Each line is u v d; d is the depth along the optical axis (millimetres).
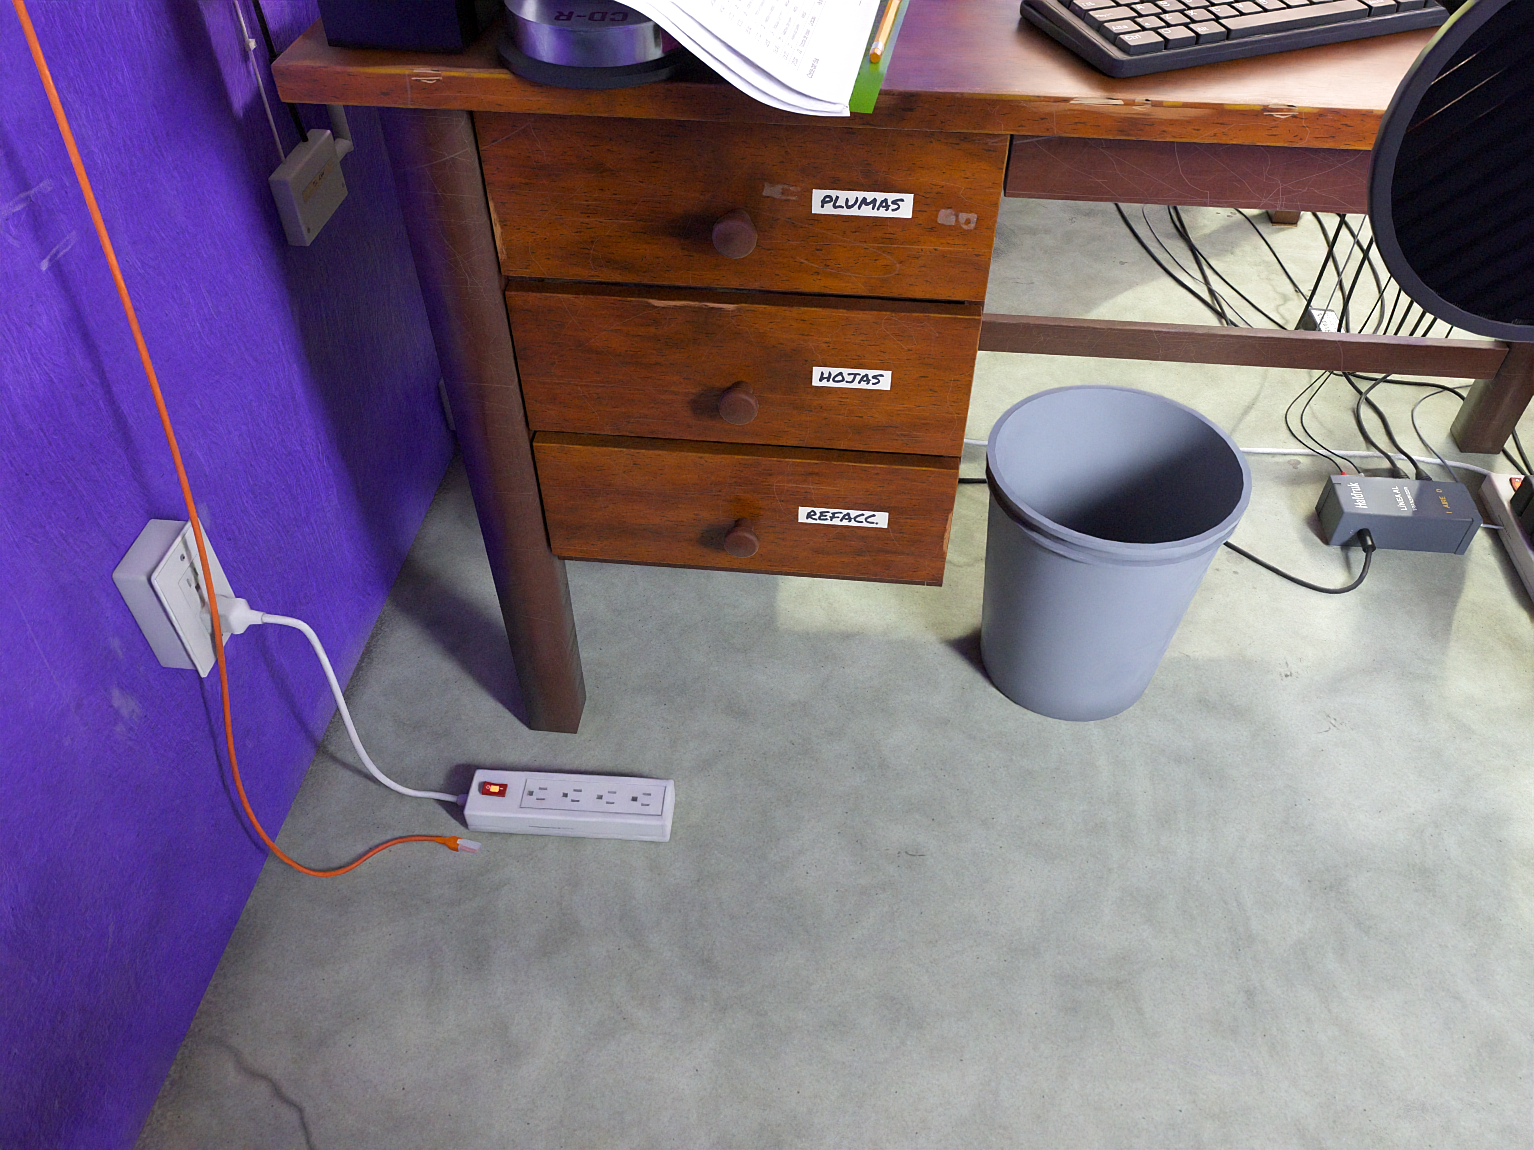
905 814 1226
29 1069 853
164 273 947
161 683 983
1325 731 1303
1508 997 1085
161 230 939
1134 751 1284
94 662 893
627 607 1438
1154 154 783
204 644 973
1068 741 1293
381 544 1421
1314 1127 1003
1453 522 1464
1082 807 1232
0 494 783
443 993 1087
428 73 736
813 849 1196
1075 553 1107
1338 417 1711
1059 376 1783
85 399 862
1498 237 436
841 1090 1024
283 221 1123
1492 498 1547
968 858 1189
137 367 920
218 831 1091
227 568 1074
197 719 1042
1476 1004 1080
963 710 1324
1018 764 1271
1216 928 1134
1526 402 1583
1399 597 1451
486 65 741
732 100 728
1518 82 400
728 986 1092
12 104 769
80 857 893
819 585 1465
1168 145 778
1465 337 1859
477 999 1083
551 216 860
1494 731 1304
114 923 942
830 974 1100
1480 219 433
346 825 1216
